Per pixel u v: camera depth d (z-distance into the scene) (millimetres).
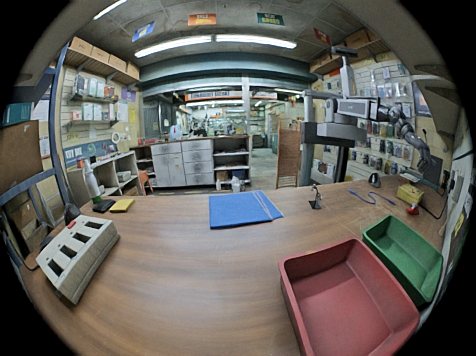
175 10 650
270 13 811
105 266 144
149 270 170
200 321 103
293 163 2174
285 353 53
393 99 680
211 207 367
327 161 2326
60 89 383
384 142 984
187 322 98
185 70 1908
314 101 2424
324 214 310
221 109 7471
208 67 1936
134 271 159
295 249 219
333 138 859
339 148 949
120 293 109
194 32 1176
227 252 227
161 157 2182
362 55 800
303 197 412
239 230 287
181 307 119
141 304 106
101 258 151
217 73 2183
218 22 1021
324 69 1650
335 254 159
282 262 148
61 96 436
